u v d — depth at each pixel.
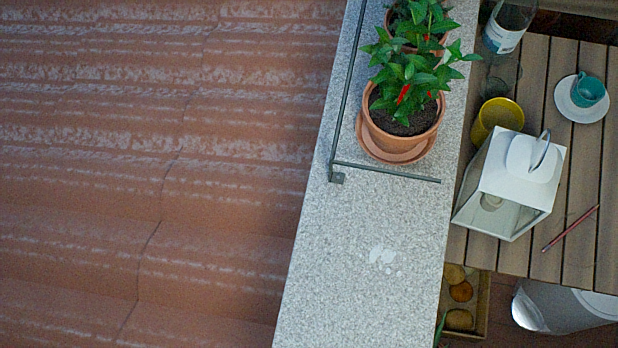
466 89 1.107
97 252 1.546
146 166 1.617
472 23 1.150
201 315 1.432
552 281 1.251
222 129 1.569
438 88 0.907
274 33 1.645
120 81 1.771
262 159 1.536
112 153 1.682
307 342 0.969
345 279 1.000
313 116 1.506
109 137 1.701
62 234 1.600
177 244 1.488
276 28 1.671
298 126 1.507
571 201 1.305
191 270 1.439
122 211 1.605
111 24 1.861
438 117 0.978
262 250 1.437
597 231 1.288
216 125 1.574
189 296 1.438
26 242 1.611
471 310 1.952
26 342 1.515
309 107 1.528
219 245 1.467
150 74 1.743
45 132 1.790
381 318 0.978
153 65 1.735
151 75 1.743
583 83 1.350
